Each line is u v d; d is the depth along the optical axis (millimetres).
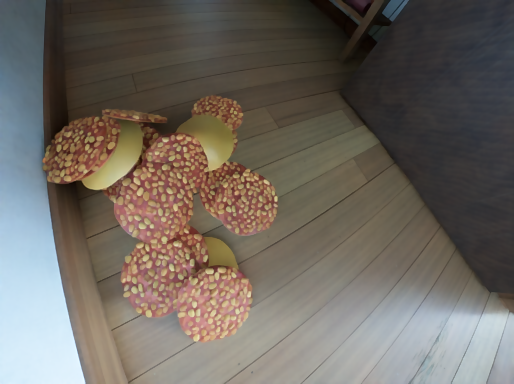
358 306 355
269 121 513
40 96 313
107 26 545
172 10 663
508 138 321
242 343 286
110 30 539
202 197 380
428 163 475
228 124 454
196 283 277
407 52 419
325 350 306
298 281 354
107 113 314
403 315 365
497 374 346
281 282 347
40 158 264
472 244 437
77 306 211
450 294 413
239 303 299
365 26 619
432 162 465
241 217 369
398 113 498
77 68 446
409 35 401
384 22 686
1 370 116
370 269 397
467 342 366
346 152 533
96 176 265
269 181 412
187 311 263
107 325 248
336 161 509
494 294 444
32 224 206
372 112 566
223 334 273
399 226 467
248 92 544
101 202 329
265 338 297
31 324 154
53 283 202
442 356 341
